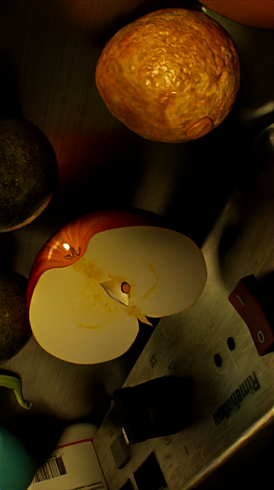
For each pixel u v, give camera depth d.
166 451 0.467
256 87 0.309
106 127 0.300
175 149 0.330
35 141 0.249
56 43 0.249
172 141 0.252
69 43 0.251
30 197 0.242
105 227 0.319
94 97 0.281
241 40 0.279
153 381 0.438
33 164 0.243
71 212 0.347
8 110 0.271
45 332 0.343
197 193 0.370
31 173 0.241
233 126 0.329
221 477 0.444
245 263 0.330
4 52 0.245
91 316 0.347
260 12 0.178
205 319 0.379
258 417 0.346
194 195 0.371
